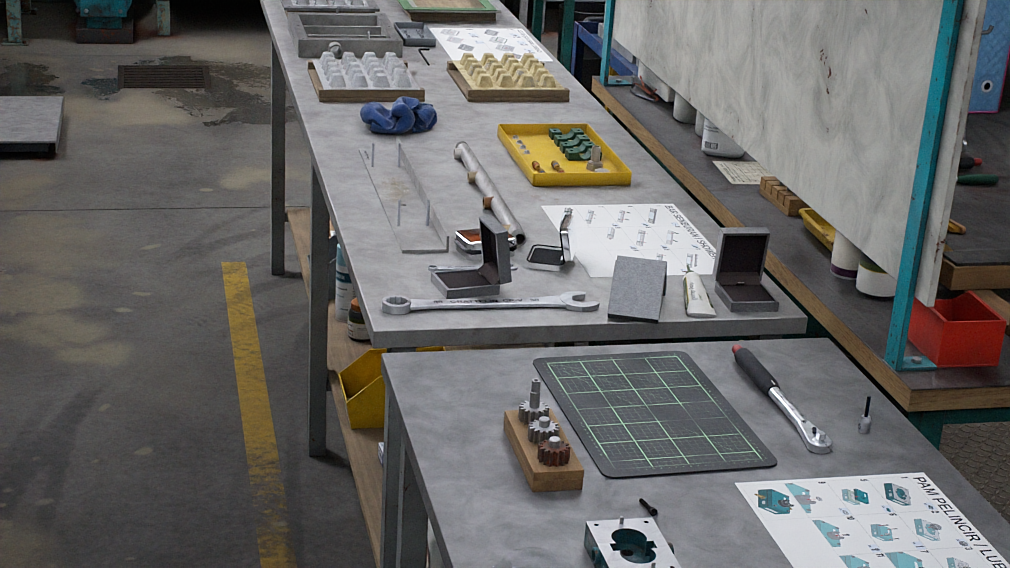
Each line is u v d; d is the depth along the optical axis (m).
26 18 7.785
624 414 2.137
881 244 2.385
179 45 7.455
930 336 2.369
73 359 4.194
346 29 4.078
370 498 3.169
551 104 3.606
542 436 1.985
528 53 3.825
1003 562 1.840
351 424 3.439
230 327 4.447
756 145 2.868
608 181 3.067
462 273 2.558
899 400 2.315
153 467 3.677
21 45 7.272
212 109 6.481
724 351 2.361
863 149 2.436
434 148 3.236
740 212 2.968
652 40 3.445
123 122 6.237
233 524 3.462
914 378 2.310
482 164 3.154
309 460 3.752
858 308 2.553
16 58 7.059
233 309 4.567
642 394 2.198
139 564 3.292
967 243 2.879
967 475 3.879
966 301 2.459
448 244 2.677
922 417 2.335
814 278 2.668
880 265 2.390
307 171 5.796
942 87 2.168
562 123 3.363
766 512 1.917
